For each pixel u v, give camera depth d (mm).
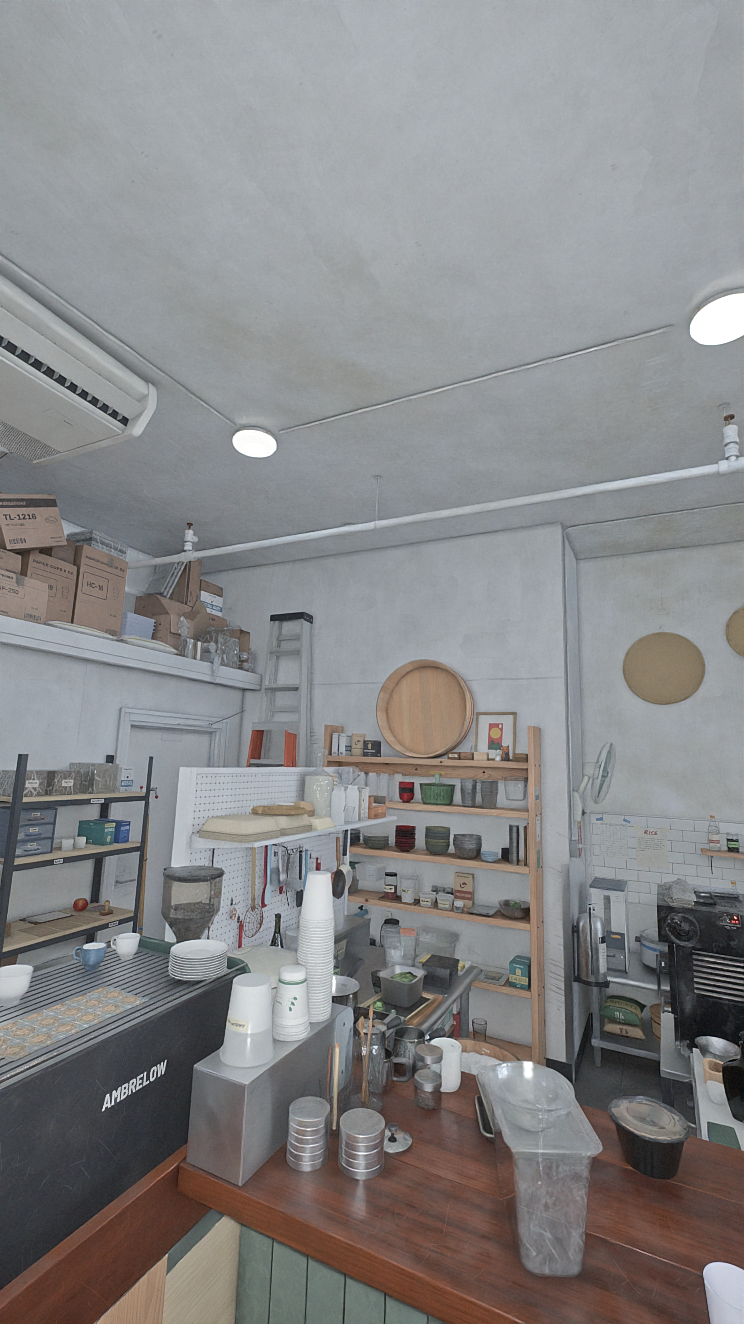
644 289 2063
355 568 4779
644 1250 996
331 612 4812
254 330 2328
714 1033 2161
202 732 4696
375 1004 2189
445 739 4130
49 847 3103
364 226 1855
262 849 2529
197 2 1315
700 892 2494
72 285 2133
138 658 3833
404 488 3647
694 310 2150
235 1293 1299
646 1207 1094
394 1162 1192
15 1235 993
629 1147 1198
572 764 4045
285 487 3689
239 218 1842
